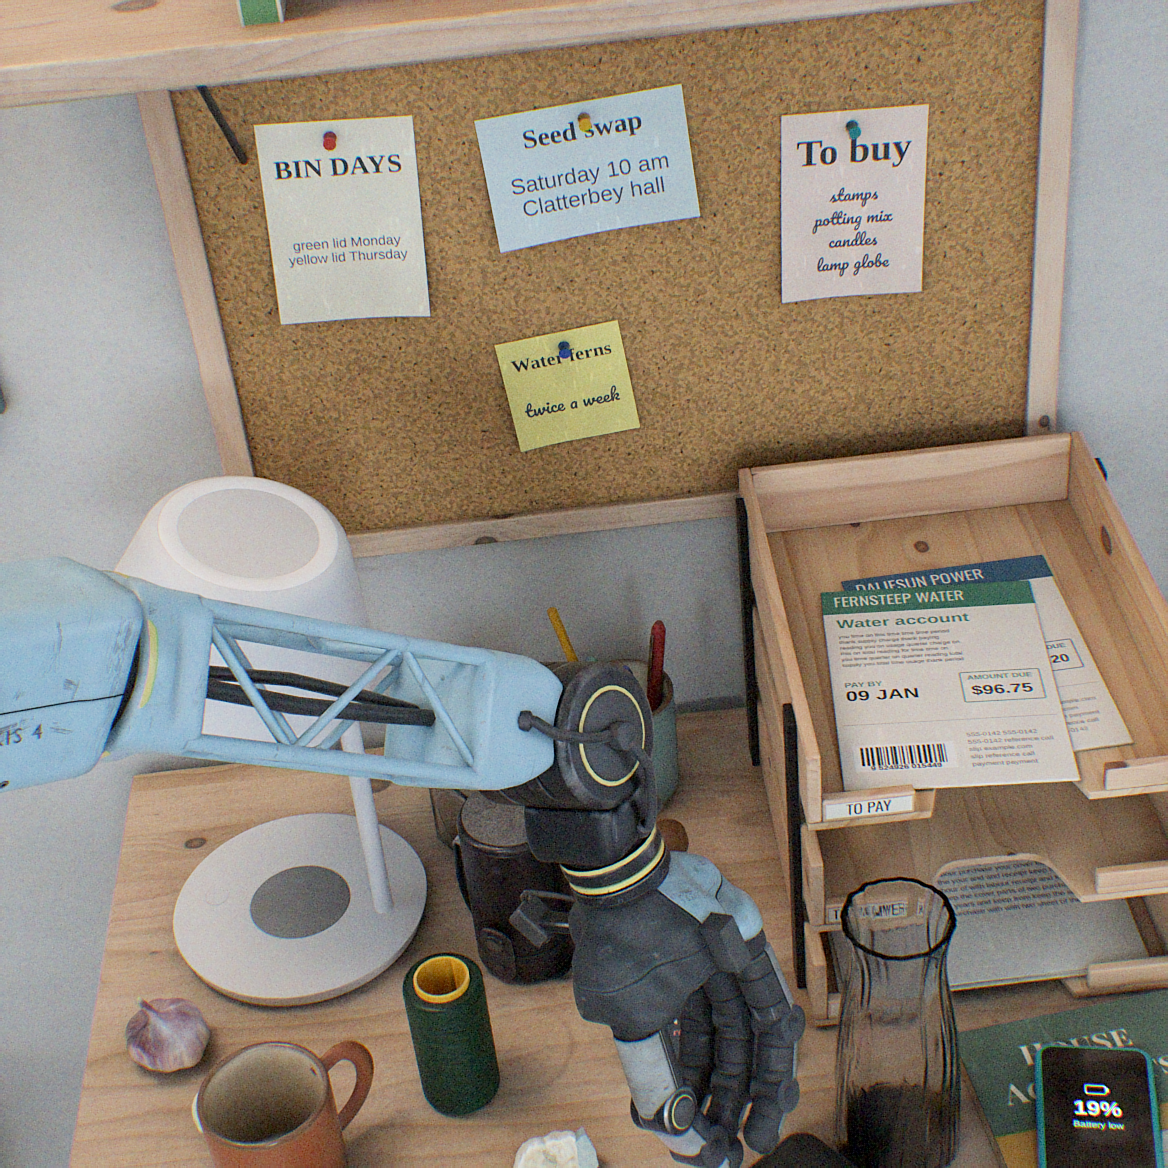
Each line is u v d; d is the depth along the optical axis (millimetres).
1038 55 1370
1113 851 1371
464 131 1374
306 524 1334
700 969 1145
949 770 1308
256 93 1349
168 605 892
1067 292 1492
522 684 1059
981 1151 1310
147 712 879
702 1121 1196
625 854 1135
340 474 1529
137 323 1455
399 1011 1449
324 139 1367
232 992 1457
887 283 1459
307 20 1138
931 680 1380
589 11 1125
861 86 1374
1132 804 1405
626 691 1113
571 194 1404
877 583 1475
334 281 1430
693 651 1666
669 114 1376
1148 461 1585
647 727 1126
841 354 1497
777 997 1201
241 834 1585
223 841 1606
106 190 1394
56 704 848
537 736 1066
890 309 1477
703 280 1453
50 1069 1909
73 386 1482
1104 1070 1319
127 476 1530
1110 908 1446
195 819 1630
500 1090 1384
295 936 1493
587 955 1148
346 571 1321
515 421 1507
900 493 1527
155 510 1316
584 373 1489
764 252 1443
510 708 1051
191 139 1364
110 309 1447
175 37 1135
